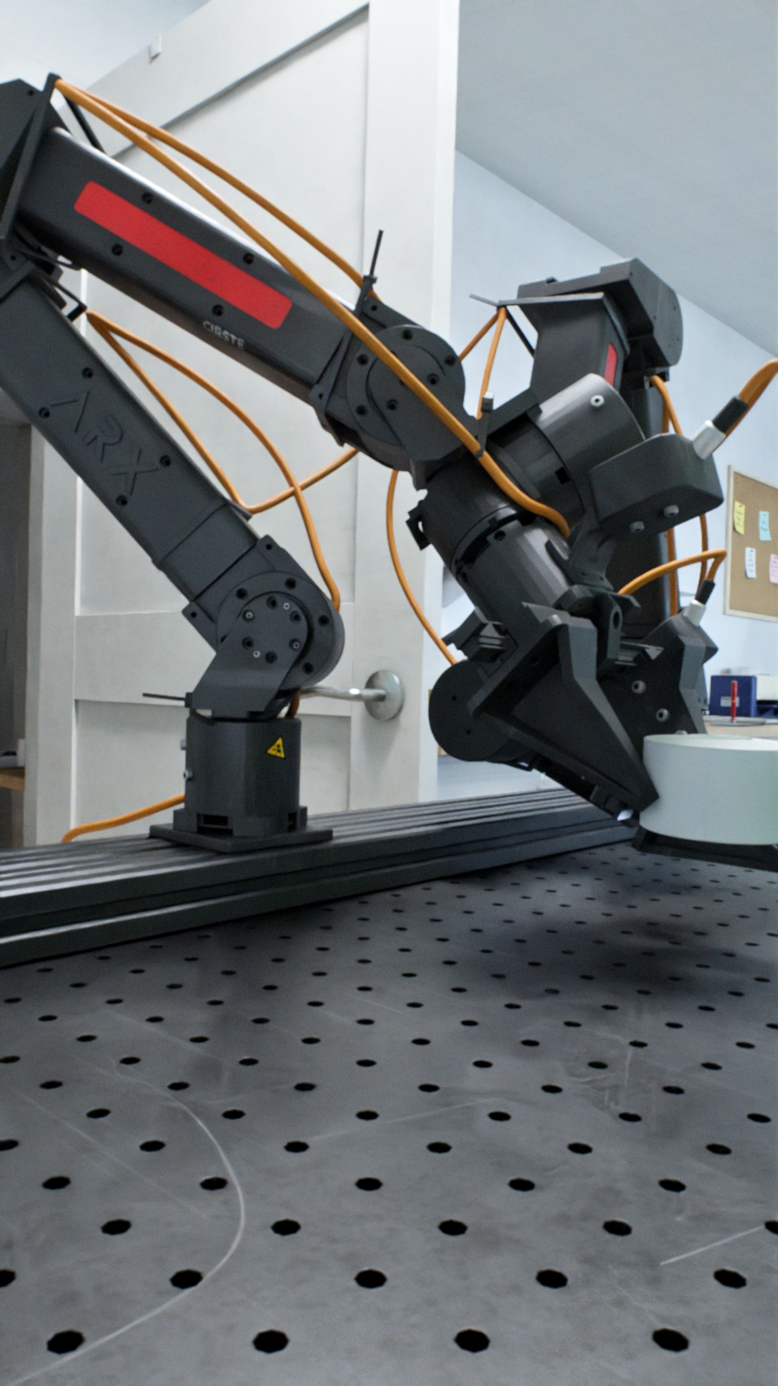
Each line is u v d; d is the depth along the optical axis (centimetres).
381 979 38.0
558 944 43.8
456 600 270.0
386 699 122.9
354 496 129.1
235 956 40.6
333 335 48.9
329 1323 17.6
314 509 134.1
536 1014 34.4
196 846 49.1
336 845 51.1
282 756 49.9
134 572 162.5
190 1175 22.7
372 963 40.1
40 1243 19.9
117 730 165.7
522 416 50.3
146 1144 24.3
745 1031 33.3
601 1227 21.0
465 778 181.6
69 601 174.3
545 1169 23.5
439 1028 32.8
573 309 67.7
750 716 316.2
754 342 403.3
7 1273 19.0
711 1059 30.7
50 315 49.6
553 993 37.4
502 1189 22.5
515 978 38.6
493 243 276.7
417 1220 21.1
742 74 227.9
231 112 146.2
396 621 122.9
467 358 270.0
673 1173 23.4
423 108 120.3
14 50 173.5
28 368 49.6
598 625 45.5
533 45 219.6
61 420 49.5
